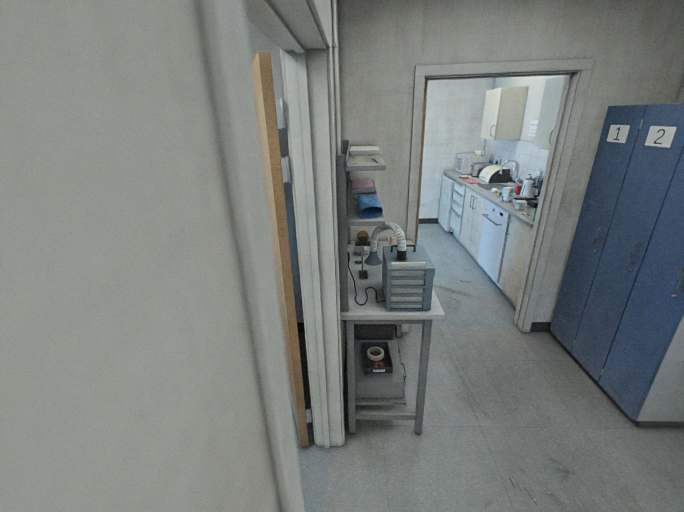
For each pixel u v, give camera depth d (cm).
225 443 24.1
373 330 230.8
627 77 211.9
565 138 227.5
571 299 252.9
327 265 148.7
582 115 221.6
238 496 26.6
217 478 22.7
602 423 203.8
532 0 198.2
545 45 206.9
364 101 223.7
